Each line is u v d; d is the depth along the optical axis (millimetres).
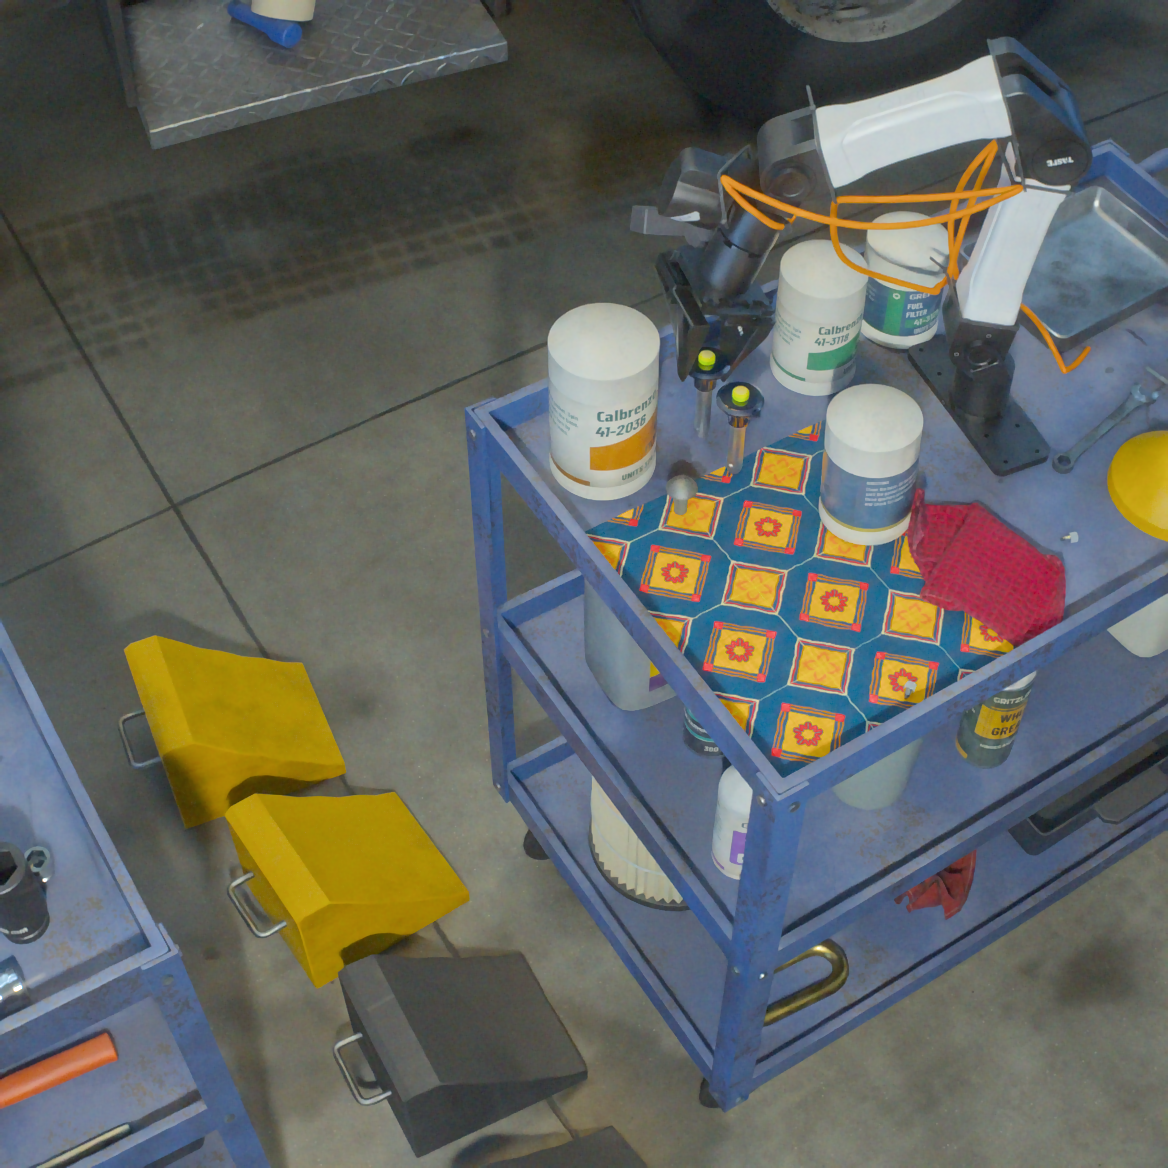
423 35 3002
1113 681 2146
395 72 2948
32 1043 1511
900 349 2005
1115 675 2151
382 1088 2325
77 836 1657
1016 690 1948
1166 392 1969
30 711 1719
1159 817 2378
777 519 1849
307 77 2929
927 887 2319
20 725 1733
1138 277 2080
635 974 2274
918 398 1958
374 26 3020
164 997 1565
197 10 3063
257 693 2635
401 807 2586
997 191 1653
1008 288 1782
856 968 2289
